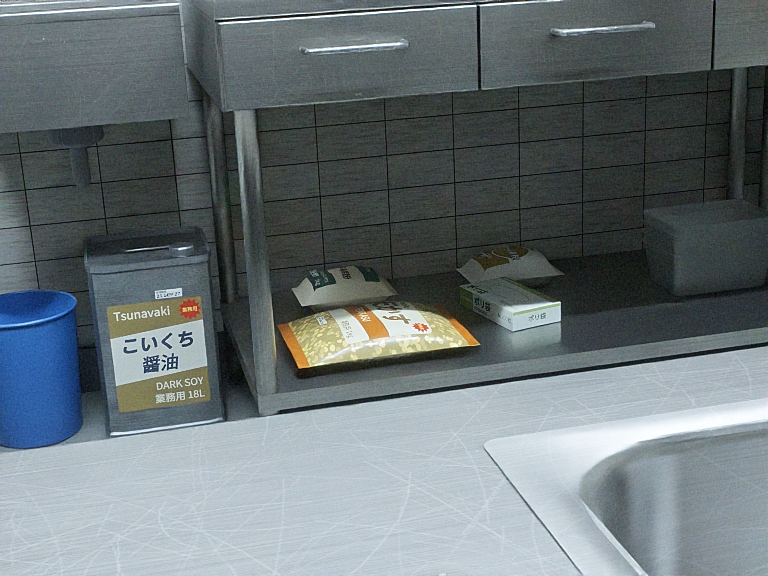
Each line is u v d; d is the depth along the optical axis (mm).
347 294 2455
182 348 2341
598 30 1950
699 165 2793
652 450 295
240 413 2453
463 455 292
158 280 2291
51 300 2435
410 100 2583
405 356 2178
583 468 281
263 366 2056
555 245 2763
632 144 2737
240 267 2599
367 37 1905
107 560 252
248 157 1945
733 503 304
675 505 300
